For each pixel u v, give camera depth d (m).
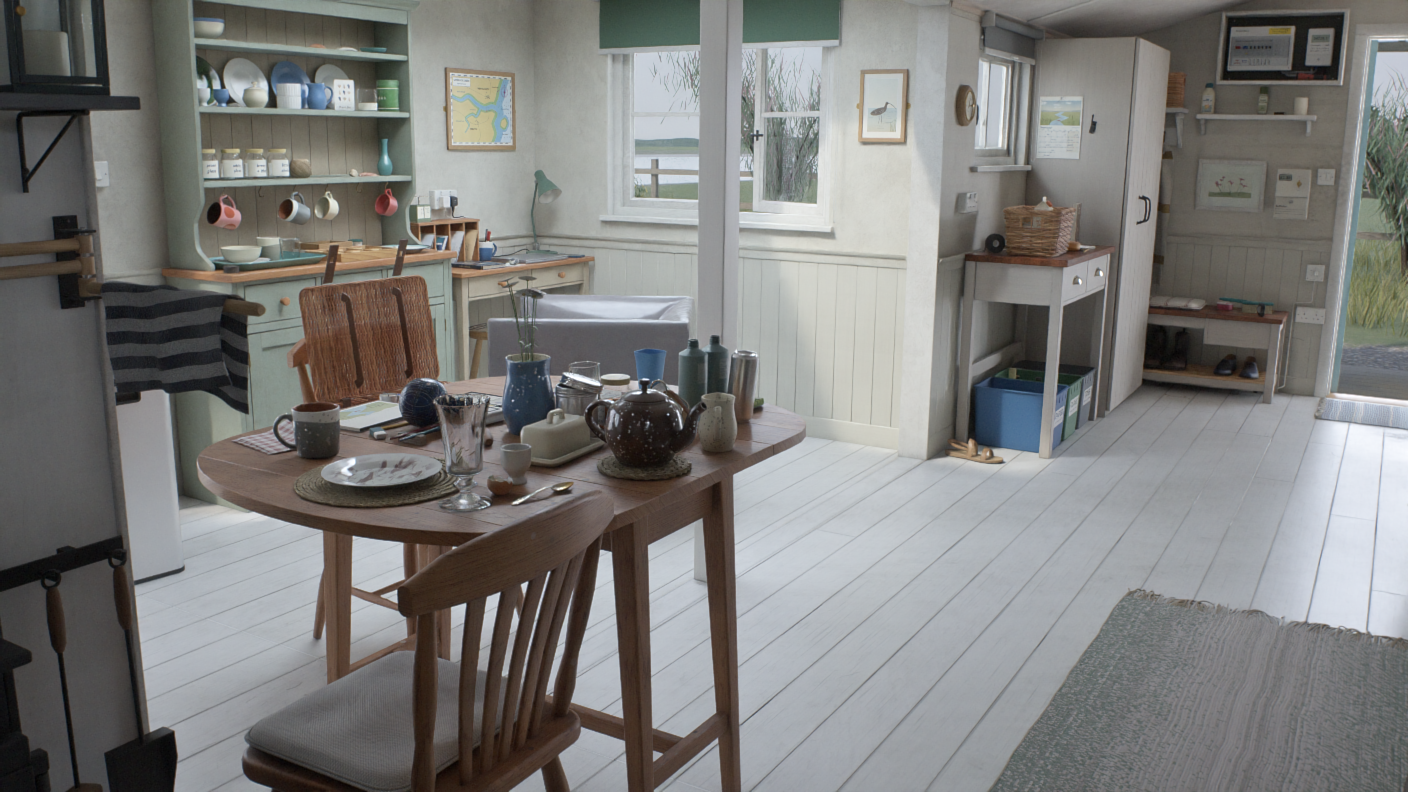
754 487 4.569
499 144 5.662
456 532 1.736
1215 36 6.338
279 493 1.911
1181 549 3.902
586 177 5.777
